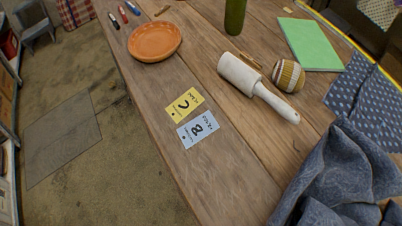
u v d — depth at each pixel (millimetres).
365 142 280
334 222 234
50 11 2079
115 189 1187
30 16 1922
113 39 570
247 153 379
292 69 421
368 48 1794
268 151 381
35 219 1022
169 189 1205
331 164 314
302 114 428
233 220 313
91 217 1079
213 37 570
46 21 1879
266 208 322
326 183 289
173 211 1133
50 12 2086
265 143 390
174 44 537
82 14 2126
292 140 393
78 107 1529
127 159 1302
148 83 472
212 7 668
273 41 571
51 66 1817
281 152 379
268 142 391
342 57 553
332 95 461
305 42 557
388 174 254
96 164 1271
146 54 515
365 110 437
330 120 421
